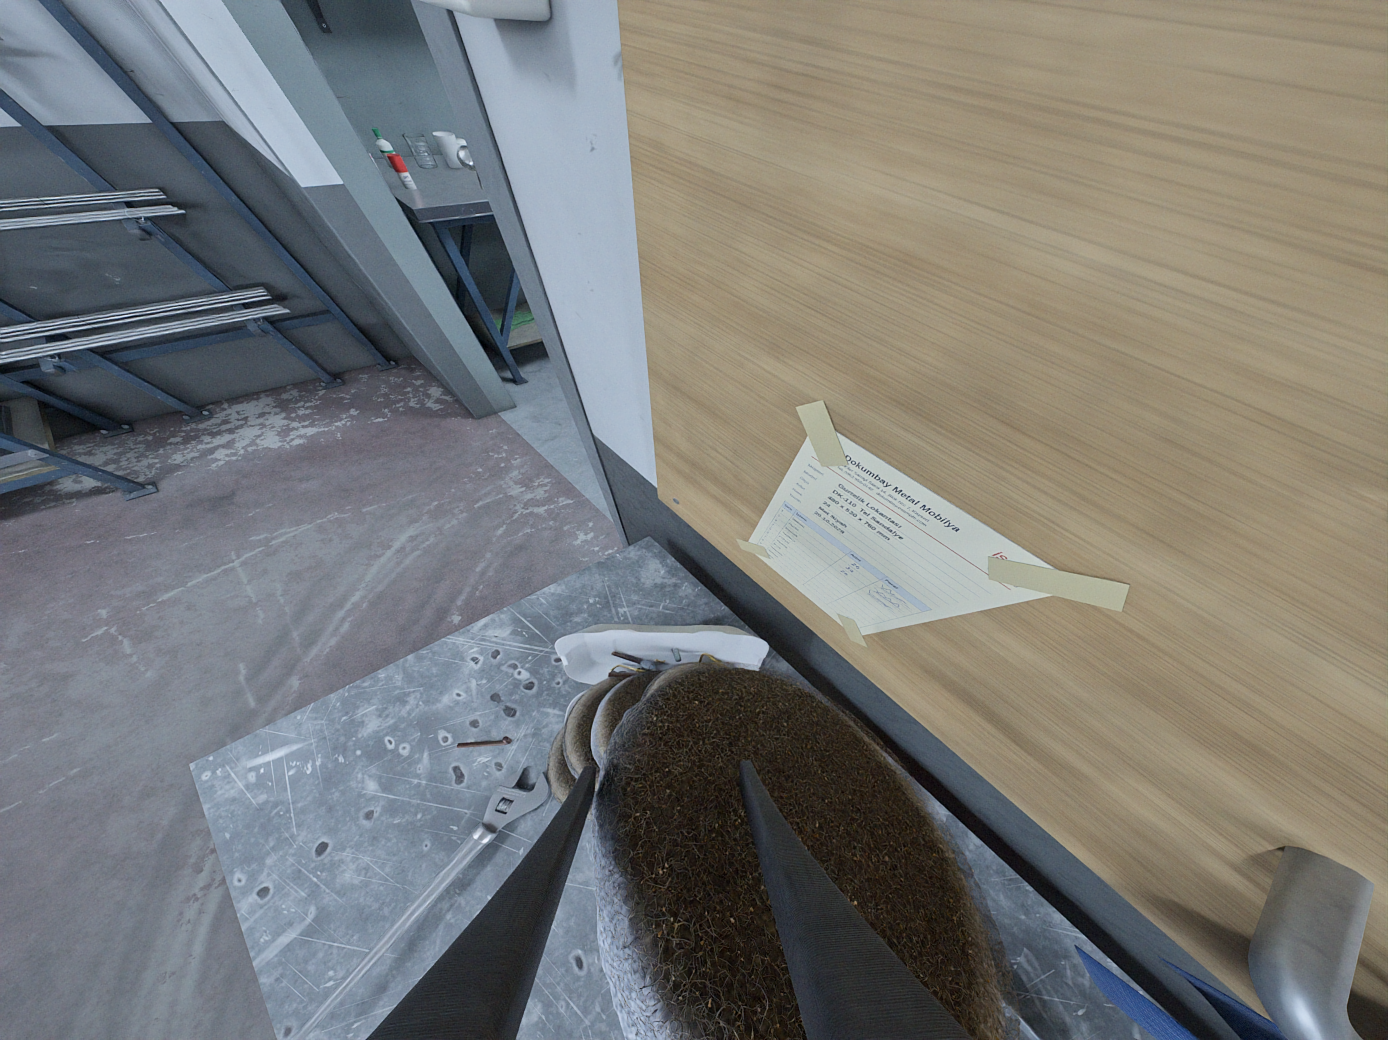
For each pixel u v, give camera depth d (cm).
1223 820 17.9
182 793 101.7
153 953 86.2
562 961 37.0
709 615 57.7
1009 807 39.4
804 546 29.1
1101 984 22.2
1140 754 18.8
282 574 136.8
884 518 20.5
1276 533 10.1
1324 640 10.8
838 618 33.6
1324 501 9.1
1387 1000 18.0
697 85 12.9
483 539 151.2
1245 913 21.2
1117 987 21.3
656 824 10.0
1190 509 11.0
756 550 36.6
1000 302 11.0
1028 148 8.7
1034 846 41.6
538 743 46.8
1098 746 20.6
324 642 125.4
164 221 131.3
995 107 8.7
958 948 10.9
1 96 98.0
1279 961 13.6
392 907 38.1
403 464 168.6
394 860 40.0
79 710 109.9
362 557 142.9
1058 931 41.1
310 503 153.9
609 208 22.5
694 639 44.8
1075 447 12.0
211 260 144.1
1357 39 5.8
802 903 6.9
